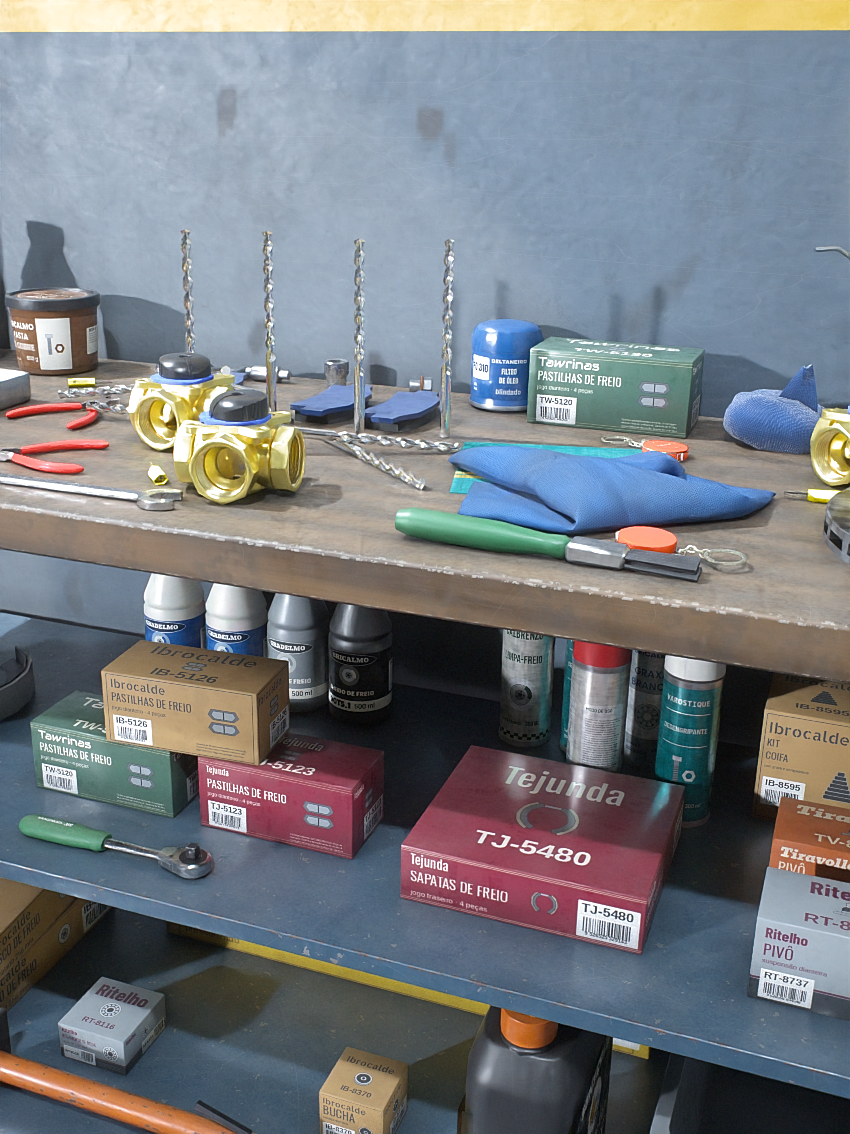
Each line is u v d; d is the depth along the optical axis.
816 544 0.906
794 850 1.054
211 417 0.978
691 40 1.188
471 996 0.994
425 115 1.300
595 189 1.264
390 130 1.318
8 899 1.449
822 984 0.950
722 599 0.799
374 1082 1.261
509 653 1.328
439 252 1.342
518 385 1.271
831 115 1.167
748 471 1.089
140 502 0.954
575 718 1.216
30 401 1.292
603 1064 1.156
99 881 1.106
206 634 1.437
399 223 1.347
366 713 1.386
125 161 1.438
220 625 1.412
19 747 1.334
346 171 1.349
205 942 1.564
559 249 1.296
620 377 1.197
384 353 1.403
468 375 1.376
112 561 0.941
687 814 1.203
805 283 1.223
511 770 1.197
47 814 1.209
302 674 1.401
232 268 1.434
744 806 1.248
